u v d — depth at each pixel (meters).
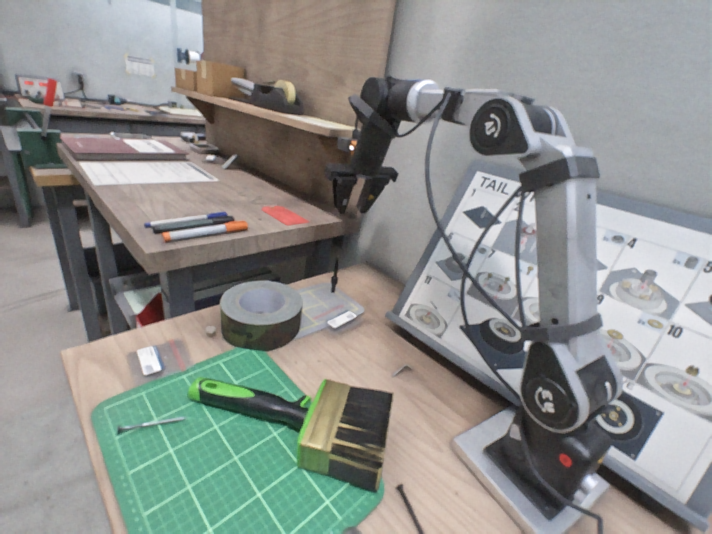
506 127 0.348
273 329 0.532
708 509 0.375
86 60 2.817
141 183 0.826
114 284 1.220
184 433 0.400
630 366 0.440
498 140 0.358
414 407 0.490
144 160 1.019
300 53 0.857
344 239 0.915
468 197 0.620
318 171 0.899
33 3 2.504
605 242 0.487
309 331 0.603
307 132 0.899
